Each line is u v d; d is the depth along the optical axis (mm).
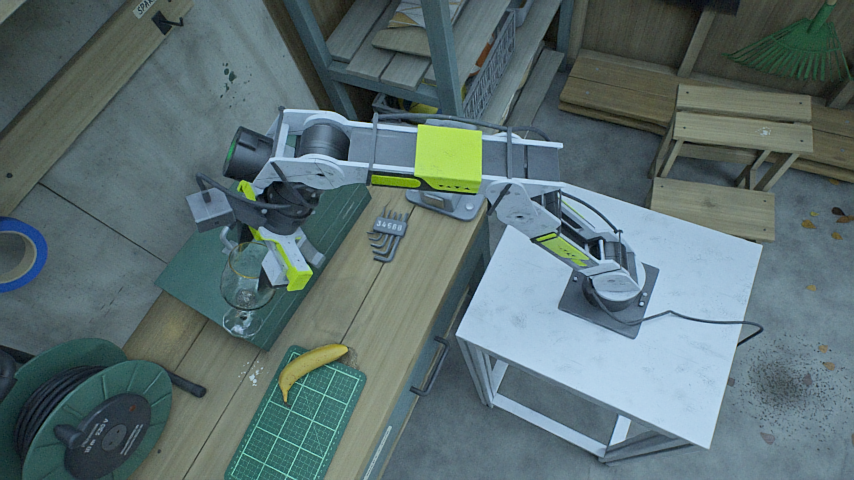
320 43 1256
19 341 854
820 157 1798
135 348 1047
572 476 1579
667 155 1669
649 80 2070
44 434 705
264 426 927
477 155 552
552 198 637
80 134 830
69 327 930
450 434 1693
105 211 917
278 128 542
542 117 2224
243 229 687
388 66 1256
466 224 1053
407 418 1514
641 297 870
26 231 738
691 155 1827
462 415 1714
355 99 1701
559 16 2183
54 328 904
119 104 873
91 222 900
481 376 1195
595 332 877
